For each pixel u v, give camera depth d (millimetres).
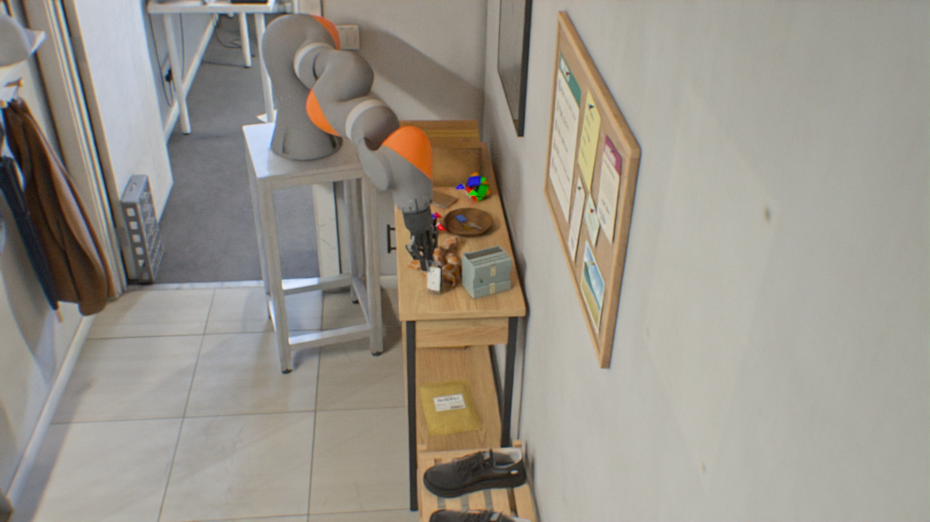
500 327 2383
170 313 3553
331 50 2531
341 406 3140
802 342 797
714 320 1012
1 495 2681
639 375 1328
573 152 1683
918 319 620
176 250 3924
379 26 3099
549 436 2123
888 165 651
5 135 2773
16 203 2698
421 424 2816
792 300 814
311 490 2823
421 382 2978
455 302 2345
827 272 747
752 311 905
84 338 3397
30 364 2913
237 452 2949
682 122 1099
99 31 3332
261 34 4577
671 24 1129
